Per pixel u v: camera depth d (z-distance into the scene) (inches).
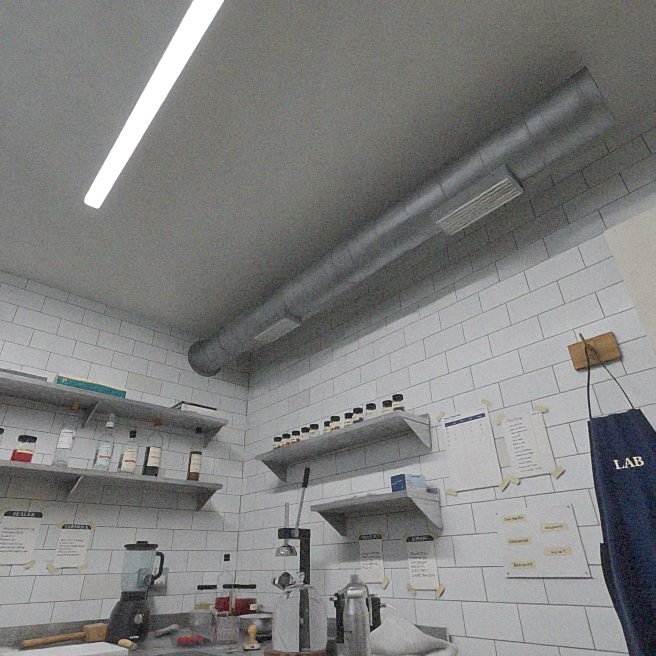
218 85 55.86
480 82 56.15
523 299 66.23
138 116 56.94
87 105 57.92
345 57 53.08
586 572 49.43
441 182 62.21
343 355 93.92
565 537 52.09
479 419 65.24
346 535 77.51
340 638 66.30
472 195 58.96
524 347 63.73
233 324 98.83
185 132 61.76
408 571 66.49
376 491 75.82
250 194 72.22
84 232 79.55
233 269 90.20
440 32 50.79
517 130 54.80
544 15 49.41
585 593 49.19
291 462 95.08
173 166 66.92
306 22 49.59
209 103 57.99
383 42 51.64
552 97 52.25
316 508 73.99
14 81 54.92
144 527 89.29
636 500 46.64
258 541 95.94
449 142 64.04
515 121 55.49
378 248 70.90
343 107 58.85
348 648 49.60
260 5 48.01
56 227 78.27
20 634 69.96
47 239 81.04
